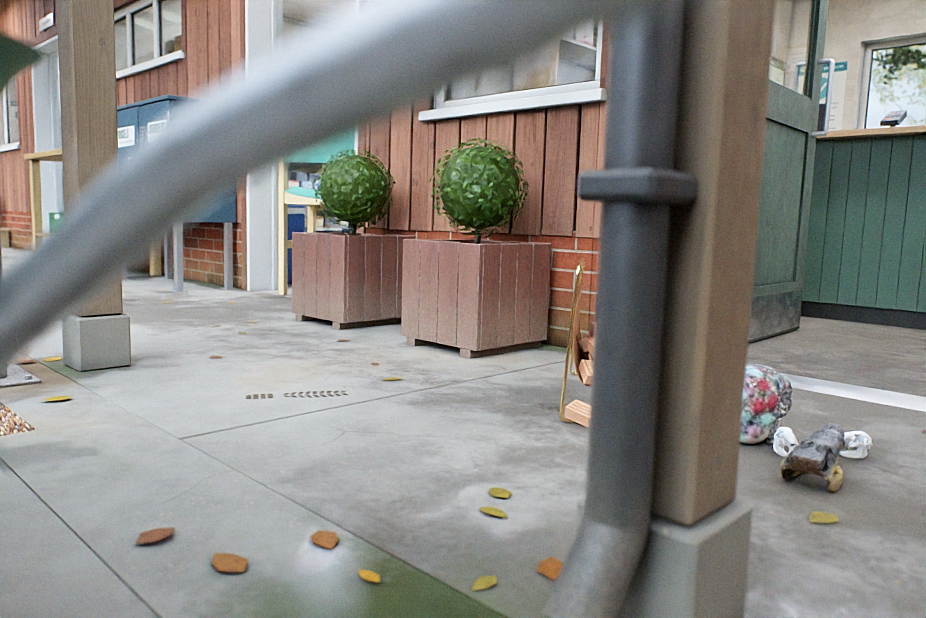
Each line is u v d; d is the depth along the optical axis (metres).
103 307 2.099
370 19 0.156
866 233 3.670
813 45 3.159
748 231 0.764
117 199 0.235
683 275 0.724
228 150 0.200
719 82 0.686
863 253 3.686
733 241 0.740
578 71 4.195
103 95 2.036
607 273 0.698
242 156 0.199
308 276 3.118
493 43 0.141
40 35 6.920
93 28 1.999
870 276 3.670
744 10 0.700
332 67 0.165
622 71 0.670
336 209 3.079
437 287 2.540
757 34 0.727
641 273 0.682
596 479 0.723
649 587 0.759
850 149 3.696
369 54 0.157
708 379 0.733
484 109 2.862
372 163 3.112
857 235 3.700
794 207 3.194
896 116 3.537
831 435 1.362
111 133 2.063
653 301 0.690
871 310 3.695
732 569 0.796
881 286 3.637
